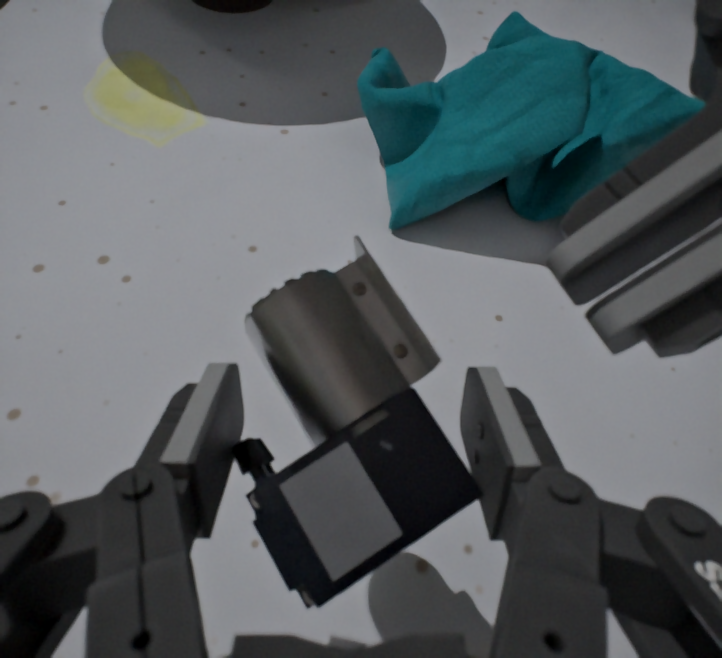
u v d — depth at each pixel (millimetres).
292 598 174
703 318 78
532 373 236
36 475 188
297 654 62
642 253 92
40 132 298
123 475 85
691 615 85
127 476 83
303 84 355
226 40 378
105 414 204
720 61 84
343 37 398
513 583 64
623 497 207
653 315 82
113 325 228
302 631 169
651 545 78
